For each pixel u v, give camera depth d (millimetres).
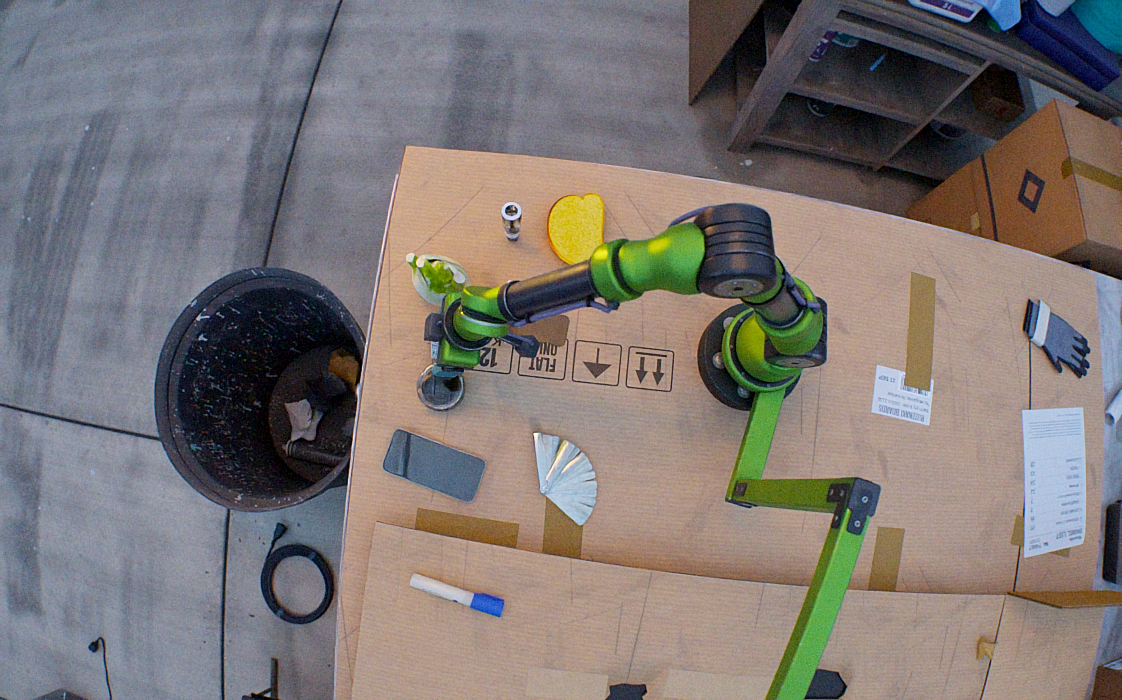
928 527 1035
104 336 1909
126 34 2111
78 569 1772
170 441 1304
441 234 1076
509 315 726
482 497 1012
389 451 1006
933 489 1046
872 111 1718
